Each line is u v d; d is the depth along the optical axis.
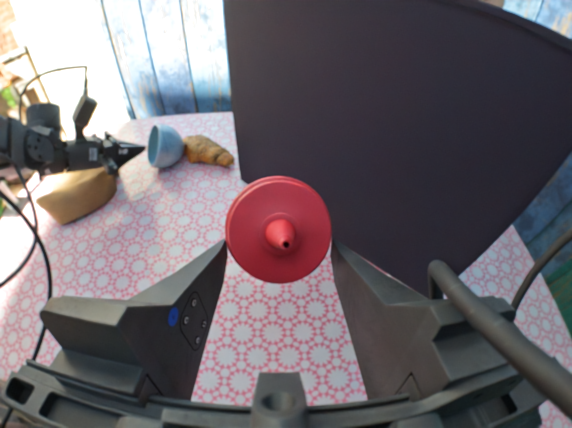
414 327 0.056
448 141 0.185
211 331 0.279
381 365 0.071
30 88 1.456
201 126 0.599
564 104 0.105
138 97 0.734
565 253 0.478
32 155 0.228
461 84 0.151
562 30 0.346
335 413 0.050
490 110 0.147
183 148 0.477
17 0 0.388
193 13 0.558
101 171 0.397
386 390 0.066
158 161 0.437
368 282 0.084
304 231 0.105
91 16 0.504
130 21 0.544
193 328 0.083
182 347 0.074
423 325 0.052
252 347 0.269
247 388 0.237
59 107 0.296
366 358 0.083
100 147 0.342
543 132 0.125
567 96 0.101
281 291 0.320
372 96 0.209
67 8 0.464
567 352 0.227
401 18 0.150
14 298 0.264
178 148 0.456
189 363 0.078
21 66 0.569
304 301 0.311
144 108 0.768
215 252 0.106
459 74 0.148
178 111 0.792
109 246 0.351
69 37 0.532
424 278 0.293
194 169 0.483
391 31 0.162
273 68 0.261
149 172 0.475
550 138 0.123
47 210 0.353
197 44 0.628
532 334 0.258
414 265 0.294
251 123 0.345
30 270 0.302
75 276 0.308
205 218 0.399
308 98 0.257
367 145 0.245
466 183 0.193
